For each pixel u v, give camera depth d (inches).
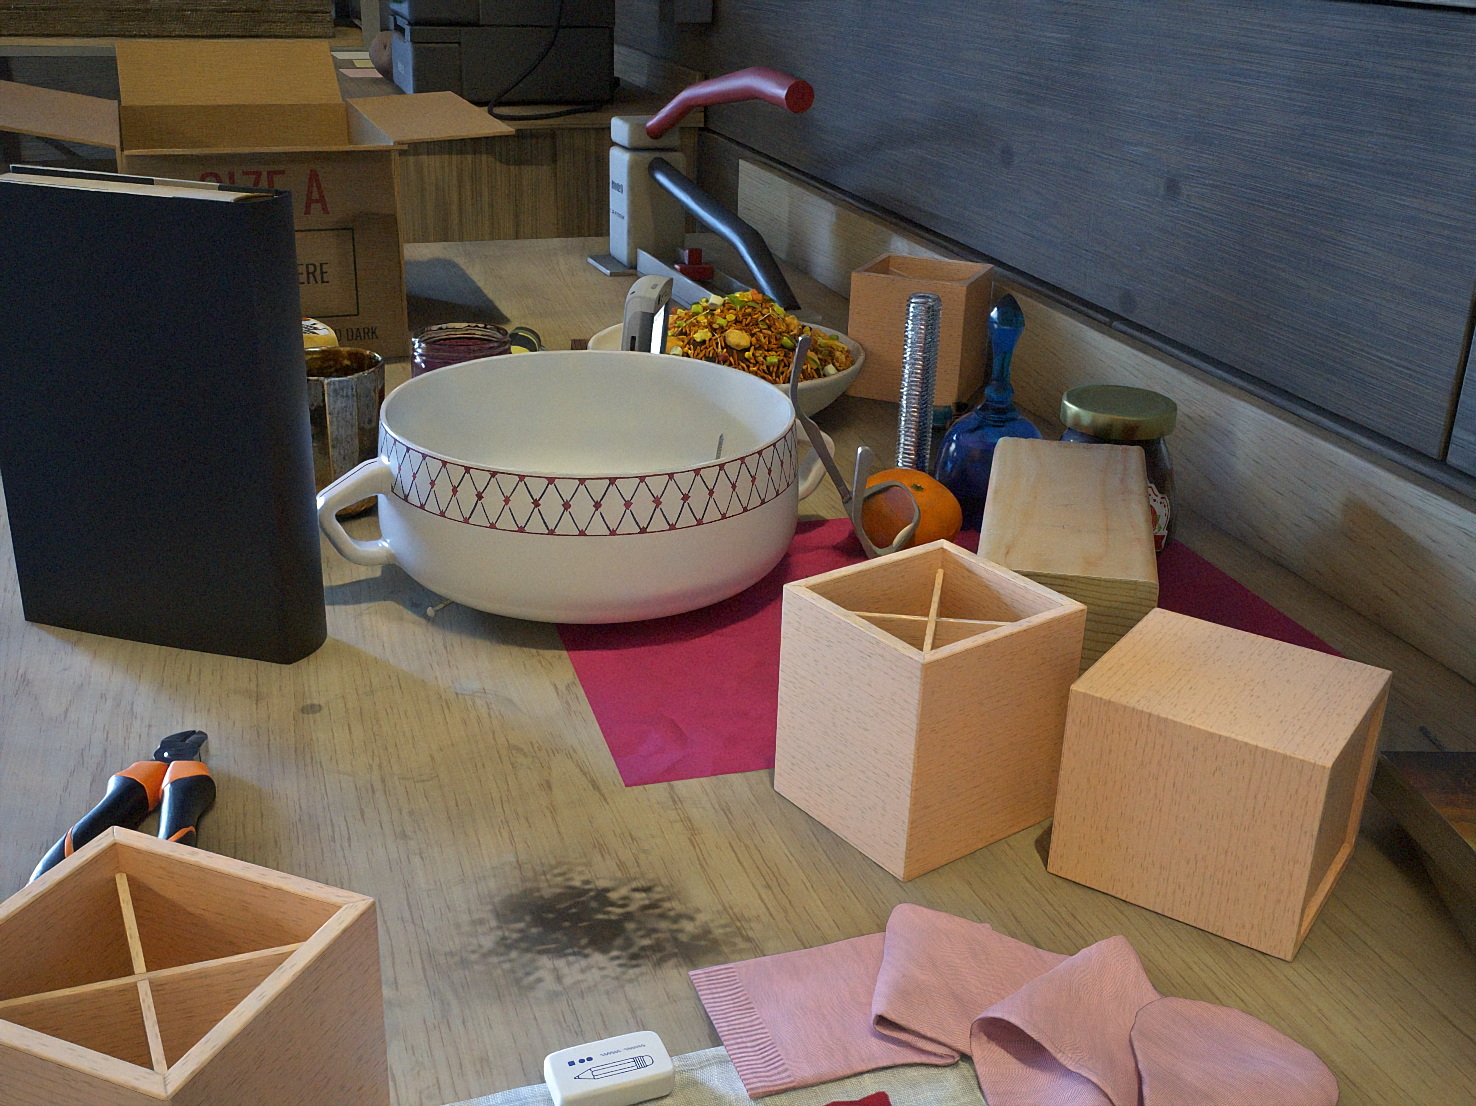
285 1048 16.56
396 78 84.12
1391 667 33.58
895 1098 20.88
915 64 57.48
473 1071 21.15
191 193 29.89
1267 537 39.02
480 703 30.78
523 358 39.41
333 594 35.32
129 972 19.40
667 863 25.87
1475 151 32.65
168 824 25.34
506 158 79.48
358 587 35.72
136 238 29.22
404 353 53.43
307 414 31.21
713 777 28.46
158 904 18.87
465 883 25.17
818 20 65.89
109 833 18.87
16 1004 16.61
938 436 46.45
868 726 25.41
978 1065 21.28
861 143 62.87
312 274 51.31
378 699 30.80
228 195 29.76
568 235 82.04
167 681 31.21
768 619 34.80
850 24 62.75
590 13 79.85
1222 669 25.30
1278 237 38.93
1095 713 24.49
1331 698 24.48
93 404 30.85
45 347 30.70
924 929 23.30
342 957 17.34
